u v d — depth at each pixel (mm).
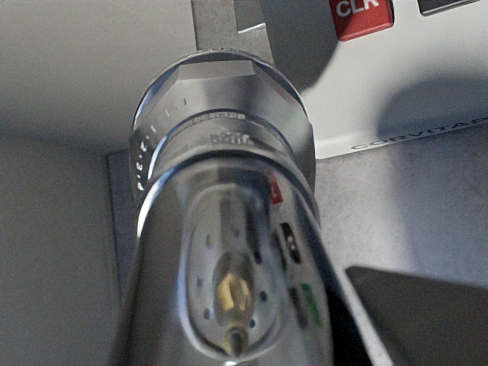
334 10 181
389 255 203
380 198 206
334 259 212
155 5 733
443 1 168
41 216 1231
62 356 1213
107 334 1342
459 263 192
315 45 190
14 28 745
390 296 55
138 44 842
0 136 1174
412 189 201
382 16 176
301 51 192
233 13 239
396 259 202
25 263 1171
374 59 183
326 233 214
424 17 175
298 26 191
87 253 1333
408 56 178
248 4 231
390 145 206
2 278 1116
